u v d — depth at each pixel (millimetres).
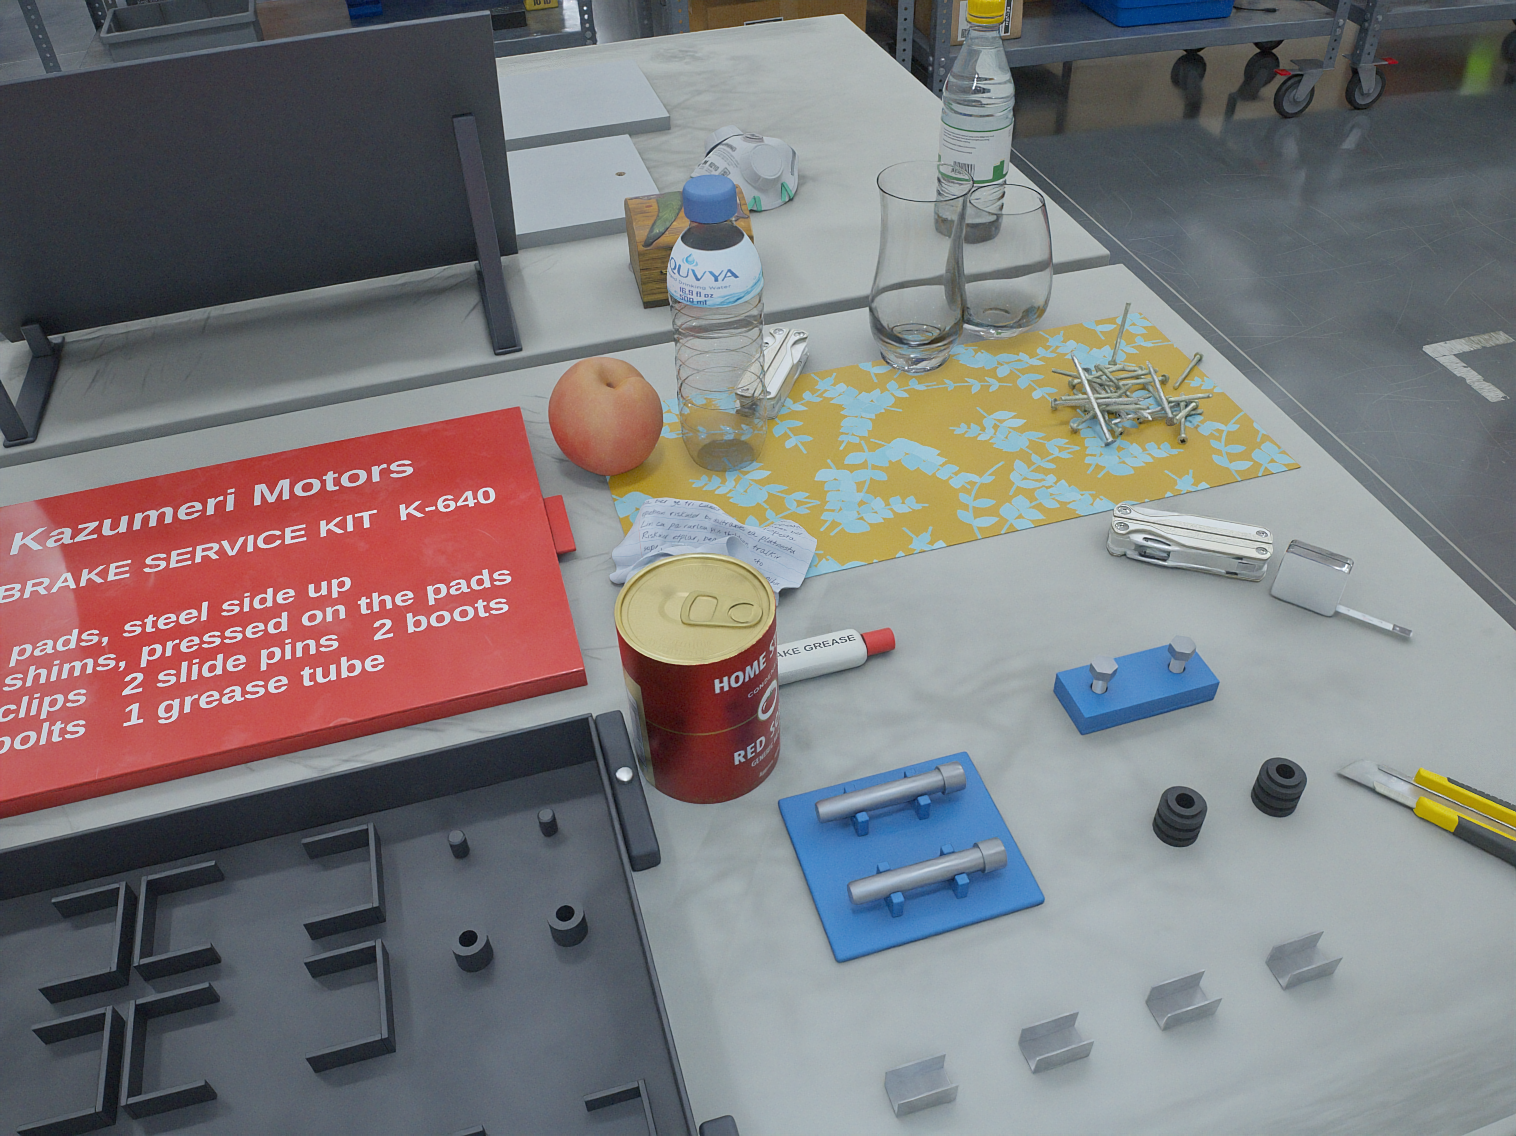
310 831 629
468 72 832
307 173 895
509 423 883
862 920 578
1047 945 571
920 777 619
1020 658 712
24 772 647
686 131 1324
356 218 970
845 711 685
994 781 645
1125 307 916
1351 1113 504
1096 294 1030
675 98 1401
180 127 805
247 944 579
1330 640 715
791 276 1068
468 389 946
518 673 694
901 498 827
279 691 688
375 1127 510
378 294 1068
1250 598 744
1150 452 858
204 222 919
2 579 769
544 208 1152
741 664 576
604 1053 534
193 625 732
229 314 1051
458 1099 519
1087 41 3145
